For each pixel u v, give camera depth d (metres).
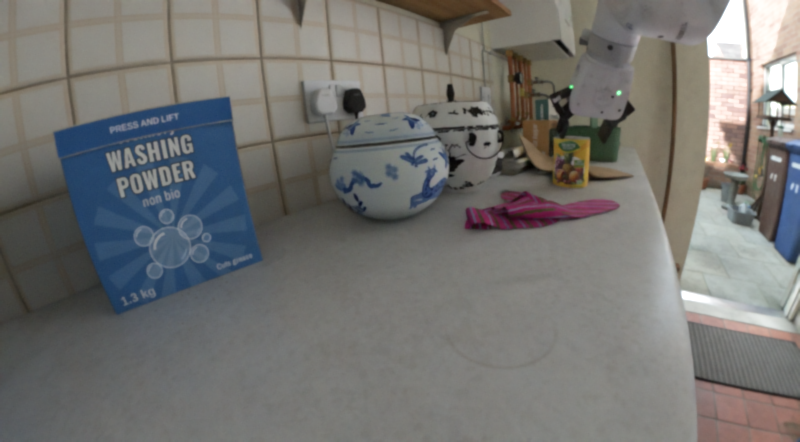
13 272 0.192
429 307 0.225
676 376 0.114
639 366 0.130
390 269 0.293
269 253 0.361
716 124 3.217
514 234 0.344
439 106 0.495
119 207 0.216
